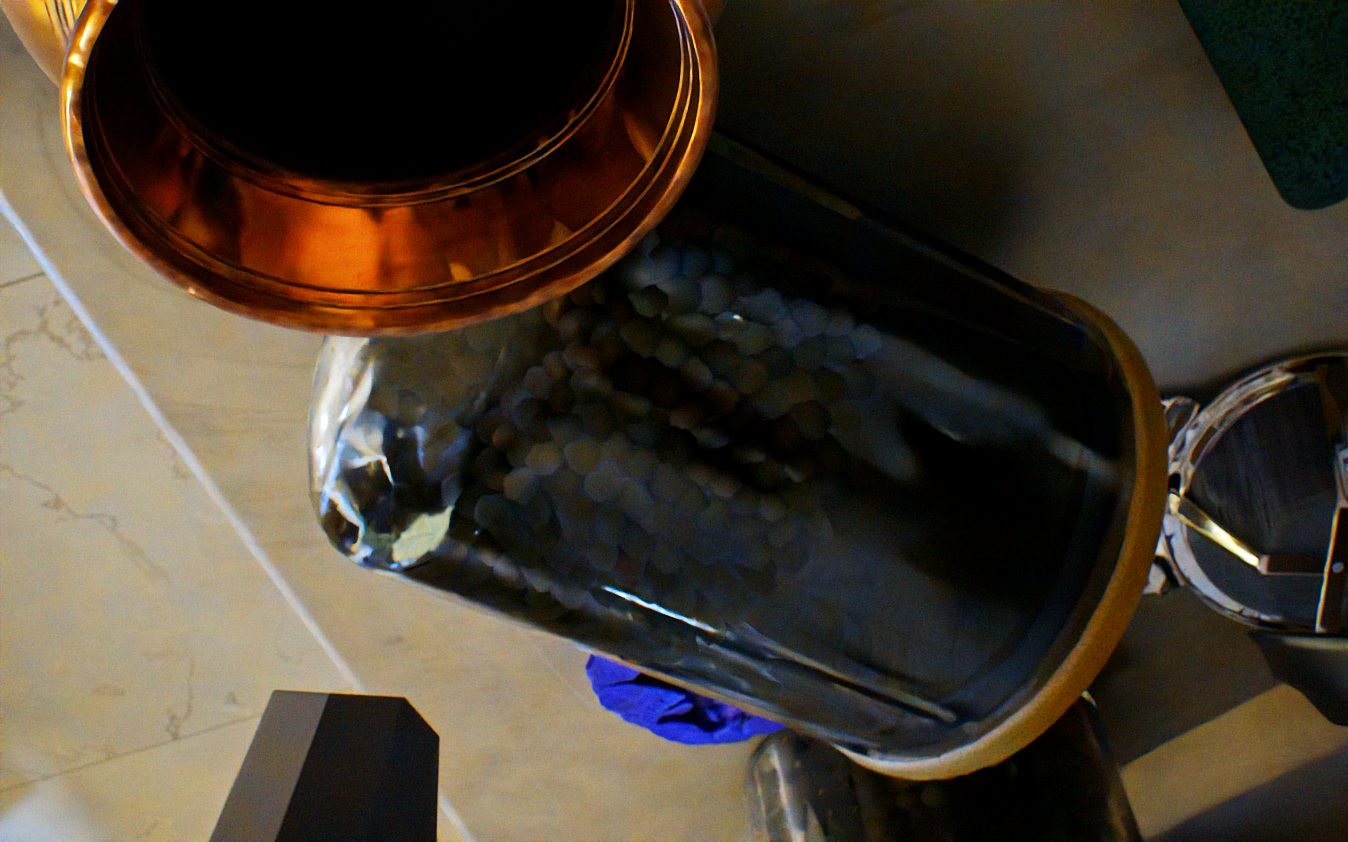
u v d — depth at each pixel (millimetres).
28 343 1788
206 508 1953
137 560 1989
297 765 118
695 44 324
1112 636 438
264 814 112
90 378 1825
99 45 318
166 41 397
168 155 345
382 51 411
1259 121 442
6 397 1827
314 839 110
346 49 410
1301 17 424
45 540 1954
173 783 2230
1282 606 538
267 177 359
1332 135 447
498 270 359
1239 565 542
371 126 408
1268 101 438
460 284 359
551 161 361
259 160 360
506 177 364
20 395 1827
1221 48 427
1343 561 532
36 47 356
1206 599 564
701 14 320
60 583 1996
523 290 356
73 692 2107
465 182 366
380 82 411
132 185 337
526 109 406
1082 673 438
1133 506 441
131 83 336
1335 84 438
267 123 403
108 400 1845
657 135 345
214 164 353
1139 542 438
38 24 349
